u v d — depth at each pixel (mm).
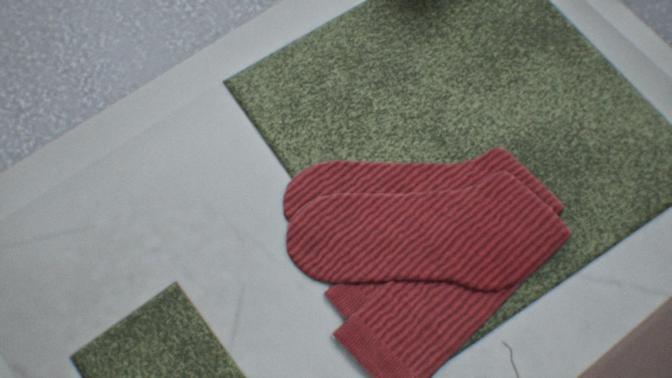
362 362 629
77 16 1728
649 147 704
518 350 635
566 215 680
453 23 765
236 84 744
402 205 679
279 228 685
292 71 748
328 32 765
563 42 752
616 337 637
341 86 740
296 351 640
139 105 740
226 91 743
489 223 663
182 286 666
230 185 703
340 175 698
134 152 720
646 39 752
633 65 741
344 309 649
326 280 660
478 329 641
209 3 1731
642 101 723
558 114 720
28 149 1597
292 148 715
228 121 730
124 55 1682
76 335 652
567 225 676
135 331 650
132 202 699
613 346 633
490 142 711
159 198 700
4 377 639
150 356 641
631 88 729
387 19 769
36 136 1608
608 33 756
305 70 748
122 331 650
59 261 679
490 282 648
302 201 689
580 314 646
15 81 1664
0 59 1688
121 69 1668
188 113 735
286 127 724
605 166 698
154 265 674
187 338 646
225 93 742
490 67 743
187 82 748
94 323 655
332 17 774
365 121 724
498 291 650
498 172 682
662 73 736
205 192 701
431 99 731
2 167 1582
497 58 747
